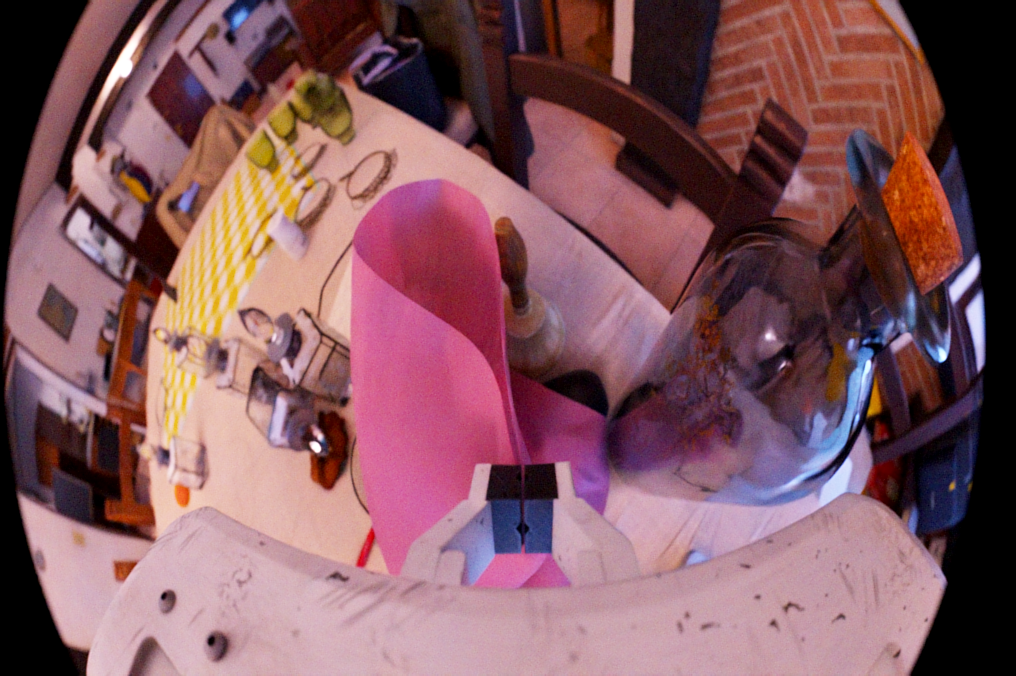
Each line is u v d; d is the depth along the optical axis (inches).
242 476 15.18
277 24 114.58
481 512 2.93
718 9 19.25
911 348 10.97
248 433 15.96
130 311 51.68
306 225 19.87
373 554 12.11
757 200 7.83
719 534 9.09
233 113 32.31
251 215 23.99
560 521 2.89
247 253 21.54
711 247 11.03
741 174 8.06
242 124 34.39
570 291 13.50
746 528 8.75
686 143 9.96
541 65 13.21
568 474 3.30
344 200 19.47
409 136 19.68
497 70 14.72
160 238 88.47
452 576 2.19
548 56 13.01
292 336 10.72
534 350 11.98
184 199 30.89
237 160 32.41
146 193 87.09
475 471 3.51
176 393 20.65
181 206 30.69
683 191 45.31
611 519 10.51
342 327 16.06
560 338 12.65
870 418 22.35
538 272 14.14
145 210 79.06
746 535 8.67
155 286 96.87
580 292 13.36
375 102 22.96
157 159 99.19
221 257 23.97
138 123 71.06
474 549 2.88
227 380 12.82
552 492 3.08
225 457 16.06
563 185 52.14
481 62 31.27
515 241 7.89
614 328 12.56
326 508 13.25
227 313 20.39
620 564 2.10
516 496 3.09
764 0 13.19
